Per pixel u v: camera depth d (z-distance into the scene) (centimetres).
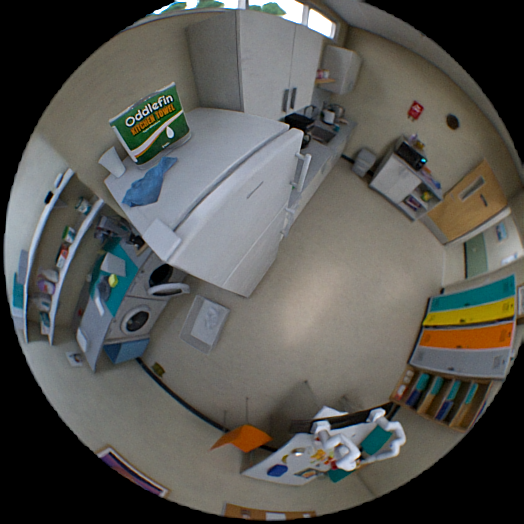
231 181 35.3
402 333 163.8
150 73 21.5
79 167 23.4
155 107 23.4
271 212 70.0
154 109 23.7
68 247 53.5
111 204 48.6
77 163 21.5
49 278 33.2
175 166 37.0
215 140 41.1
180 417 95.3
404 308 176.4
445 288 173.1
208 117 48.1
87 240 78.8
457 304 108.3
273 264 193.6
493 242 104.3
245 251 69.5
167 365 143.3
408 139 141.3
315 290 184.6
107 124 24.2
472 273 168.3
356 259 199.4
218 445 59.8
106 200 44.9
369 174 260.0
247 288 132.6
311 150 141.7
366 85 117.3
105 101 15.6
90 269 90.4
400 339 160.9
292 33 22.5
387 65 63.9
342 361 155.1
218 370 148.4
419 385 98.4
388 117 142.2
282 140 42.0
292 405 134.8
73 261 67.2
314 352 159.8
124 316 102.4
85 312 75.5
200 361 150.4
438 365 87.0
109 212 93.0
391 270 195.7
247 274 100.6
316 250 201.5
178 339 157.3
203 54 25.5
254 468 49.7
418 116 101.3
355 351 159.0
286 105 68.0
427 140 121.7
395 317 172.5
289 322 171.6
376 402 127.7
